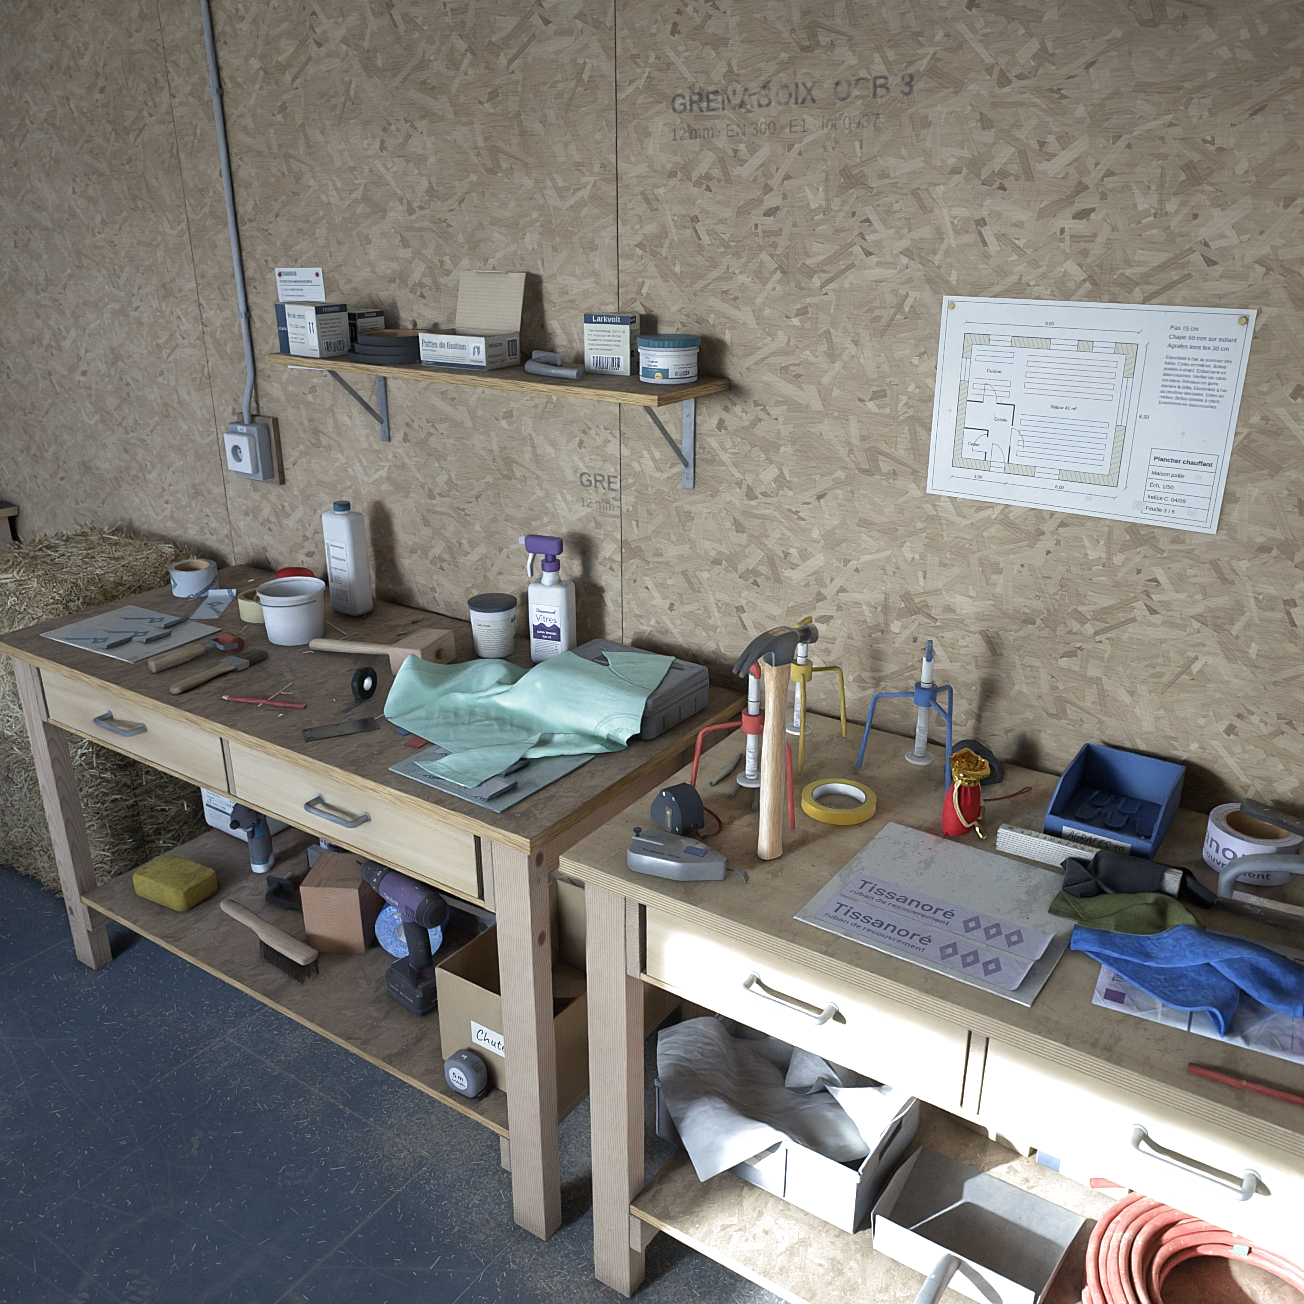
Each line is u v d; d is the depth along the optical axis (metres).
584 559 2.257
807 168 1.769
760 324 1.892
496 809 1.712
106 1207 2.030
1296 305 1.466
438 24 2.068
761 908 1.480
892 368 1.789
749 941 1.449
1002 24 1.557
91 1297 1.865
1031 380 1.676
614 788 1.800
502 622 2.248
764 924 1.448
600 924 1.627
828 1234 1.735
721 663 2.147
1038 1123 1.316
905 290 1.741
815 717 2.019
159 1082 2.316
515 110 2.032
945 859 1.582
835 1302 1.628
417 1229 1.986
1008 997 1.311
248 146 2.431
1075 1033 1.259
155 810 2.901
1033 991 1.320
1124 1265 1.597
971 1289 1.628
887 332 1.776
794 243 1.817
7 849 3.058
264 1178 2.089
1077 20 1.506
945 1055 1.360
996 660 1.839
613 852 1.607
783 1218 1.762
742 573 2.060
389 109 2.189
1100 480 1.665
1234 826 1.600
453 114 2.110
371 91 2.201
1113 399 1.622
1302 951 1.393
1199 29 1.435
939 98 1.631
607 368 1.987
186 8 2.410
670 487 2.091
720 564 2.081
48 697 2.375
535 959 1.759
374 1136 2.182
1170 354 1.563
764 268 1.859
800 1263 1.688
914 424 1.797
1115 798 1.736
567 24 1.924
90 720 2.304
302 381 2.559
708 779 1.806
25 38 2.739
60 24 2.652
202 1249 1.949
